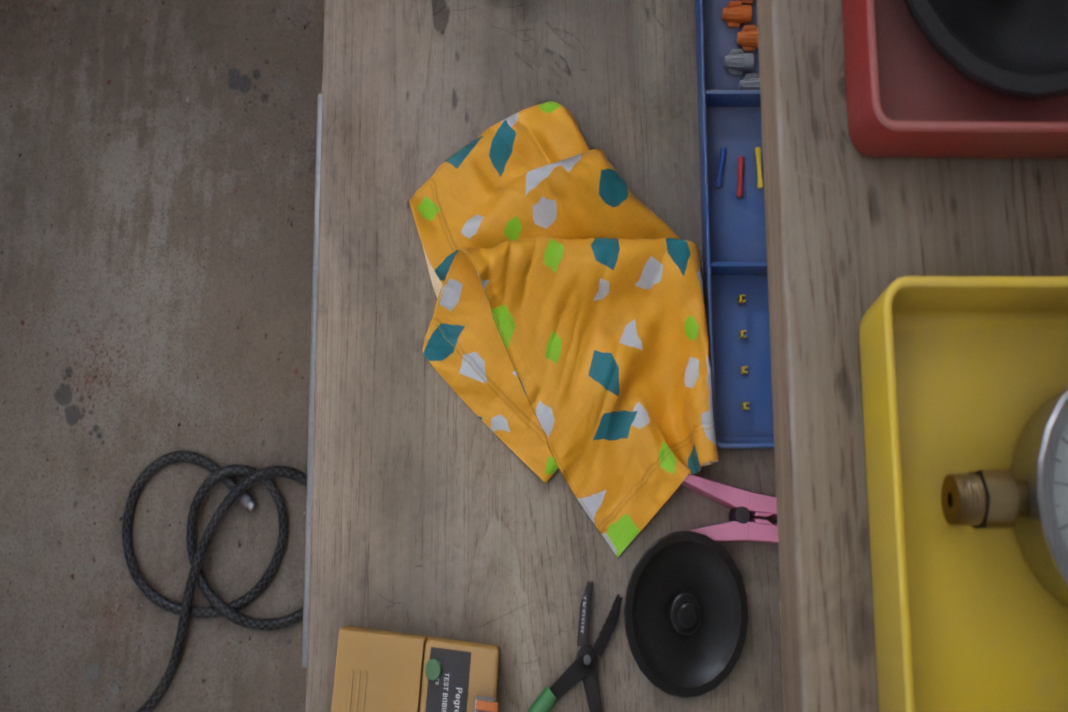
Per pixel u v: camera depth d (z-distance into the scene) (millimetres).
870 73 305
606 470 722
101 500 1554
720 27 773
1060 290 300
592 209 723
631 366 720
